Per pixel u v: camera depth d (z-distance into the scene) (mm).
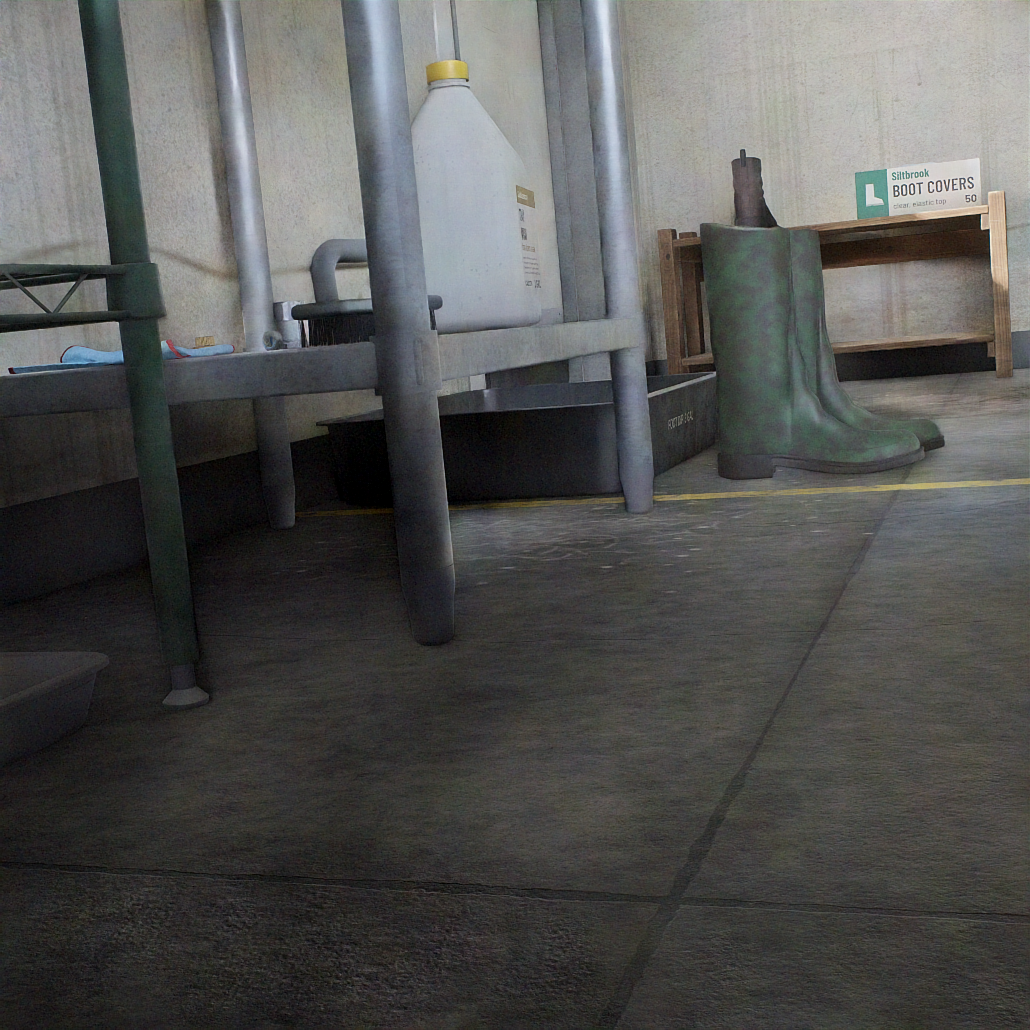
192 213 1818
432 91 1527
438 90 1521
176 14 1801
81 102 1609
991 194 3407
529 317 1528
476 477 1956
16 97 1503
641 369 1667
